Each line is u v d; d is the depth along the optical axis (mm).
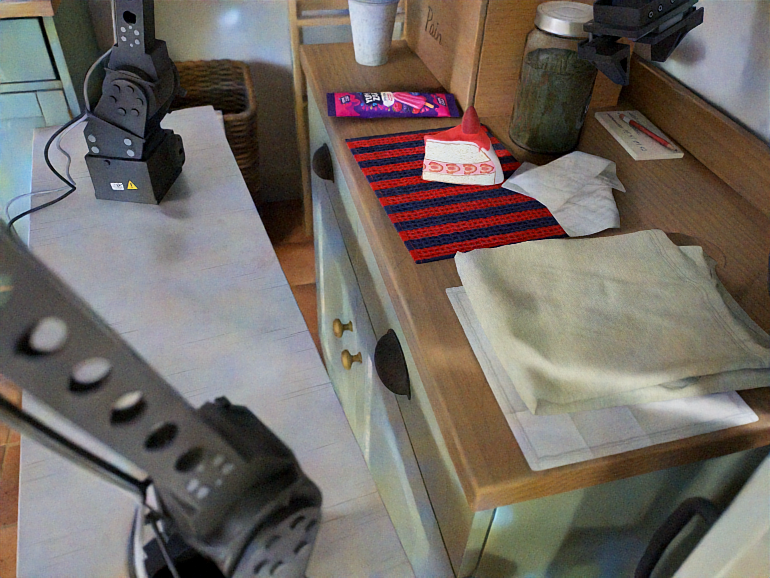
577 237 733
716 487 619
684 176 854
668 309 625
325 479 543
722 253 722
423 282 659
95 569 475
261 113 2106
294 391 615
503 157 863
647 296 636
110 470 314
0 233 170
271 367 637
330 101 933
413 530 789
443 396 545
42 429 274
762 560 307
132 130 779
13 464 1451
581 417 532
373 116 931
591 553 650
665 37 646
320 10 1934
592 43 664
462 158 775
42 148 950
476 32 871
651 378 548
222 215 836
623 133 926
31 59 1384
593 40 669
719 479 607
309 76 1080
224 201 861
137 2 696
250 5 1873
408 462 758
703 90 909
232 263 761
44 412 583
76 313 200
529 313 605
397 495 865
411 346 616
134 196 843
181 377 622
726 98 869
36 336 655
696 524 674
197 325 678
